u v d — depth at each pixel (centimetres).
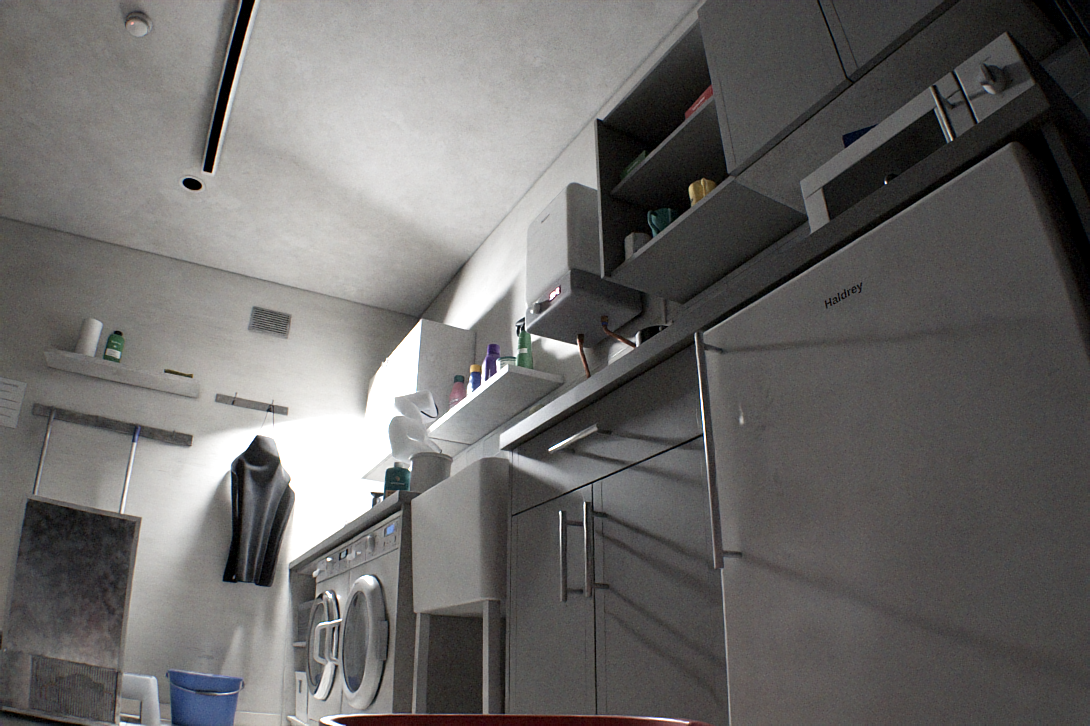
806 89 142.0
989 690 56.4
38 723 195.1
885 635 68.7
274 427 390.9
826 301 87.0
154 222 361.3
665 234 183.2
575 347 271.2
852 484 77.6
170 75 266.7
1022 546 57.8
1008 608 57.3
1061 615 52.3
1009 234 65.3
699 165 202.4
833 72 135.5
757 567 87.6
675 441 113.6
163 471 350.1
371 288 431.6
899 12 121.2
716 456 99.3
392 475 244.4
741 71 163.6
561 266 229.7
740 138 159.3
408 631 202.0
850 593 74.2
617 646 114.6
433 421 336.4
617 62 271.7
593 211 237.6
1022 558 57.4
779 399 90.9
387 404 377.2
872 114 140.4
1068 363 57.4
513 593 150.3
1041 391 59.5
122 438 344.5
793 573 82.2
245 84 275.8
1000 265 65.8
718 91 170.5
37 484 307.6
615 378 129.6
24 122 279.6
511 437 162.8
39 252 351.5
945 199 73.3
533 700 133.6
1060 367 58.1
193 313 389.6
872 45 126.7
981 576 60.8
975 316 67.7
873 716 66.9
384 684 201.9
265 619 349.0
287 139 308.5
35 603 214.6
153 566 329.6
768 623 83.6
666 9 247.0
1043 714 50.7
